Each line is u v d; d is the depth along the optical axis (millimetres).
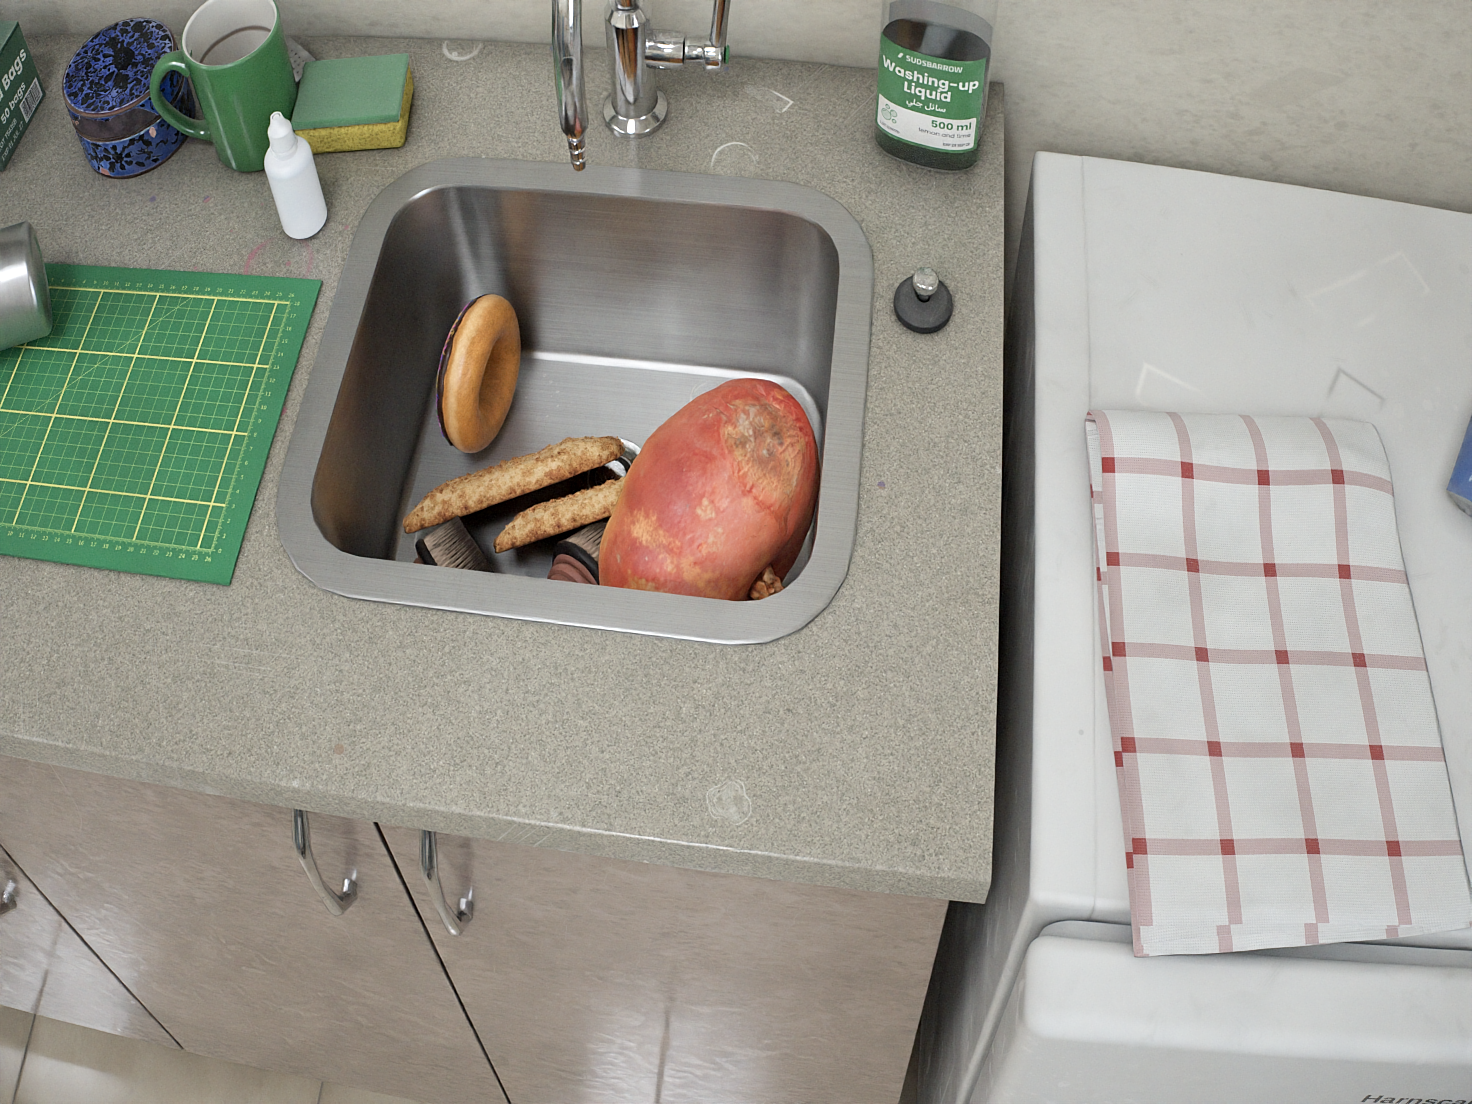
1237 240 1052
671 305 1135
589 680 877
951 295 1014
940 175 1070
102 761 866
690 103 1111
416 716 866
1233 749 850
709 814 834
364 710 869
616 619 893
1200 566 911
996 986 939
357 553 1034
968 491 936
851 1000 1098
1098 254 1045
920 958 1018
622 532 936
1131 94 1110
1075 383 989
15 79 1100
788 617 891
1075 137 1151
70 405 982
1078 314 1018
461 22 1145
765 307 1124
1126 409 978
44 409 981
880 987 1070
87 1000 1458
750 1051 1221
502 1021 1254
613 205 1069
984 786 839
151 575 917
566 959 1112
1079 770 853
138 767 863
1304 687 869
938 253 1033
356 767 851
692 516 912
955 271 1025
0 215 1081
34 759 883
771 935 1020
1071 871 823
